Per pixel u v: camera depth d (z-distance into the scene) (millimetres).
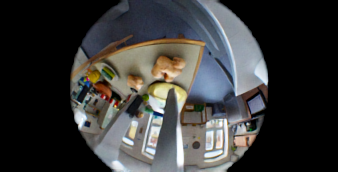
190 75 217
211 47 465
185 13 265
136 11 320
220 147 1253
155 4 274
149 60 189
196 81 1231
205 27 278
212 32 291
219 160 812
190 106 2001
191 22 324
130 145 1572
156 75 193
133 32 566
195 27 353
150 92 360
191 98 1897
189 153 1276
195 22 315
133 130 1985
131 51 161
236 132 1085
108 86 369
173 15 389
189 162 1054
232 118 987
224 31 77
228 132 1401
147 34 608
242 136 726
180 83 265
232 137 1213
